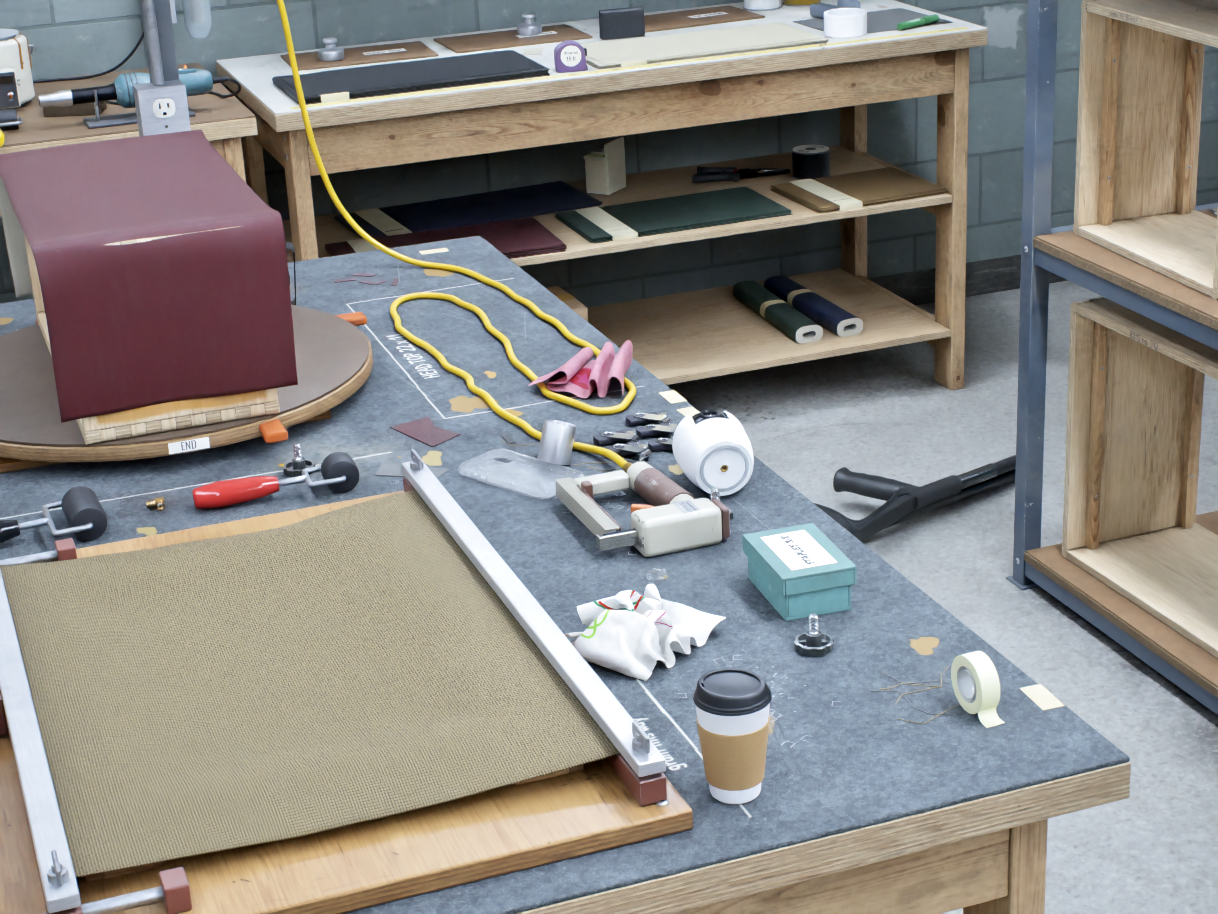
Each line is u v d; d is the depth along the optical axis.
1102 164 3.827
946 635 2.070
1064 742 1.863
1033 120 3.812
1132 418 4.020
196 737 1.886
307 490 2.505
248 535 2.273
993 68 5.724
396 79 4.552
